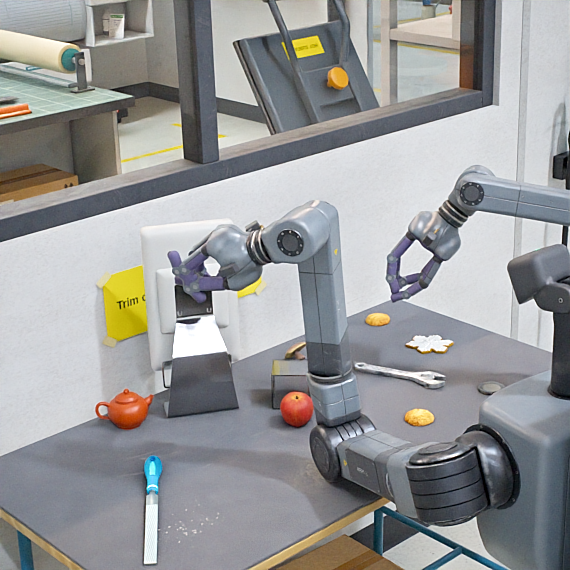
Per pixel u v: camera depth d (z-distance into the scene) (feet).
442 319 9.469
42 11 23.786
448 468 5.958
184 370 7.973
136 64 28.221
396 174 9.812
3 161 15.456
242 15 25.423
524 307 11.513
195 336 7.970
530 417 6.094
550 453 5.916
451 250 8.066
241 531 6.796
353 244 9.676
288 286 9.300
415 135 9.848
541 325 11.786
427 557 10.838
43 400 8.021
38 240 7.682
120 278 8.179
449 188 10.311
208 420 8.039
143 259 7.832
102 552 6.649
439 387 8.377
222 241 6.674
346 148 9.370
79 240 7.893
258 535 6.753
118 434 7.900
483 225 10.761
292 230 6.447
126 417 7.863
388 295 10.125
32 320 7.804
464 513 5.971
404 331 9.280
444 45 11.276
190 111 8.484
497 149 10.621
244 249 6.659
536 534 6.094
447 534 11.166
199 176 8.521
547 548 6.118
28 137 15.612
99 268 8.057
